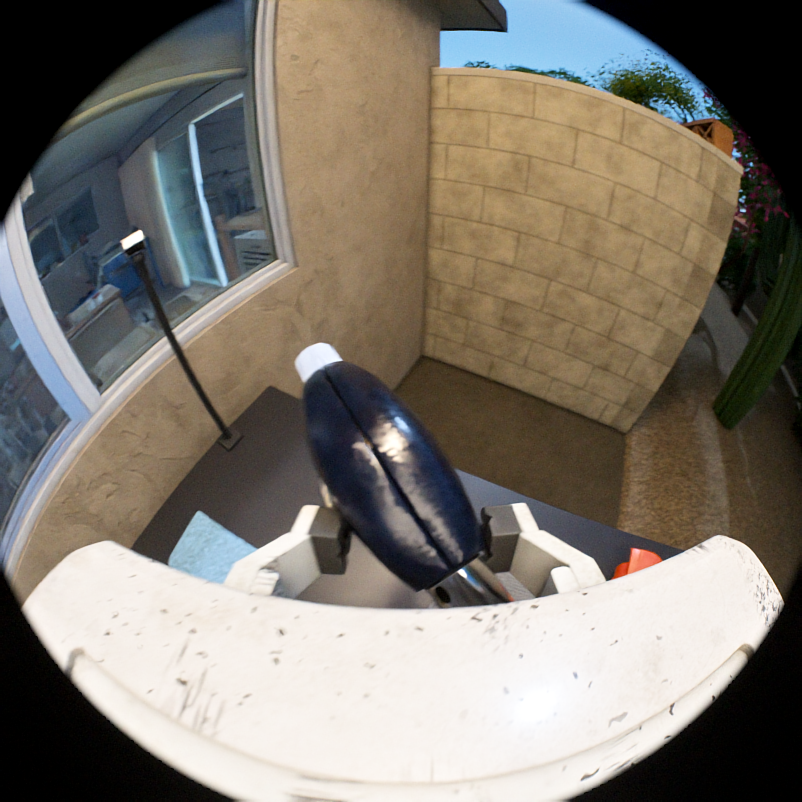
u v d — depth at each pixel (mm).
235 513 621
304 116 578
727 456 1507
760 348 1177
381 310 1447
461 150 1136
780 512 962
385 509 80
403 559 76
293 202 729
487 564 81
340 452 88
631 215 938
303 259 873
